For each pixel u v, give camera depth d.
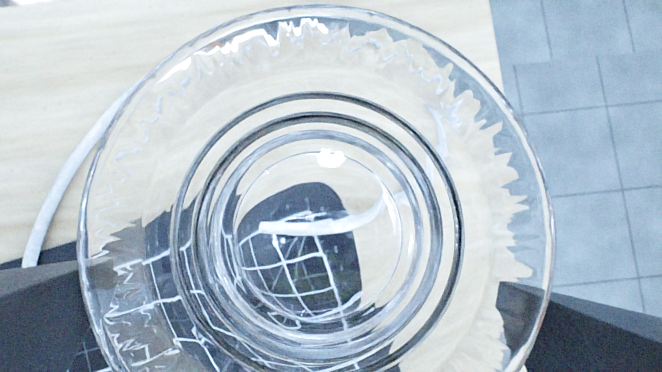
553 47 1.169
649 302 1.073
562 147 1.132
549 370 0.083
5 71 0.295
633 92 1.145
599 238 1.098
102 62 0.293
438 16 0.288
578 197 1.114
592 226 1.103
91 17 0.298
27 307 0.067
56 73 0.293
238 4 0.295
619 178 1.116
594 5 1.181
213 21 0.294
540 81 1.158
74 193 0.281
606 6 1.179
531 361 0.090
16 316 0.064
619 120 1.136
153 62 0.292
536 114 1.147
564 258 1.095
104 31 0.296
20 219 0.281
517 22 1.182
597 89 1.149
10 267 0.274
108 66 0.292
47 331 0.073
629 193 1.110
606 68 1.156
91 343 0.266
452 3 0.289
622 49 1.162
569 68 1.160
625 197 1.109
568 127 1.139
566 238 1.101
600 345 0.071
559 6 1.184
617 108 1.141
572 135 1.136
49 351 0.074
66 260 0.273
